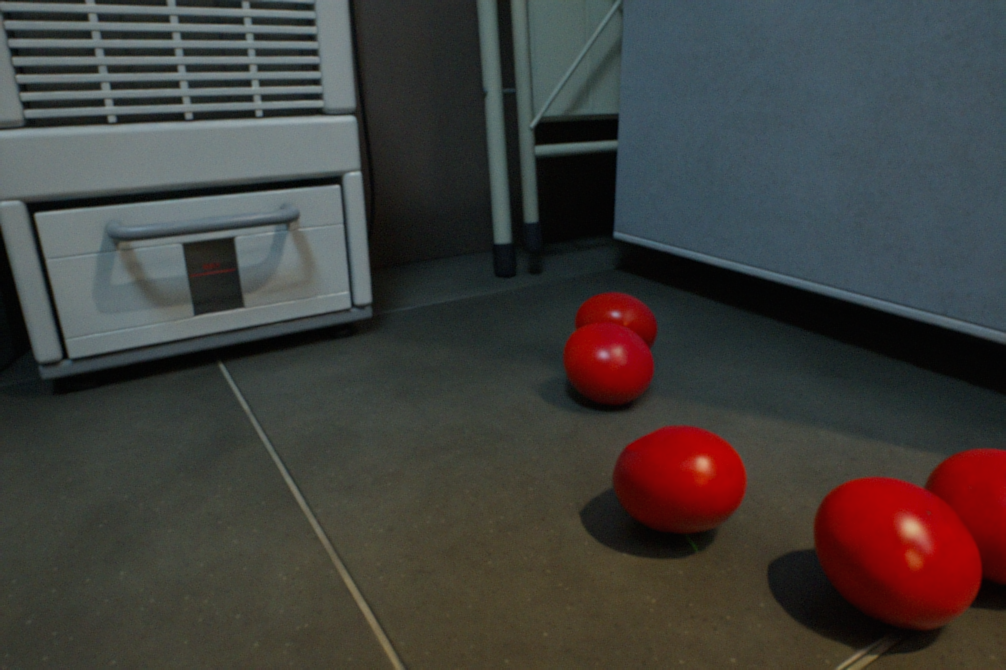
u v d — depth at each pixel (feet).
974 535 1.096
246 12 1.865
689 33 2.448
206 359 2.184
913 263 1.926
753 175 2.332
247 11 1.866
